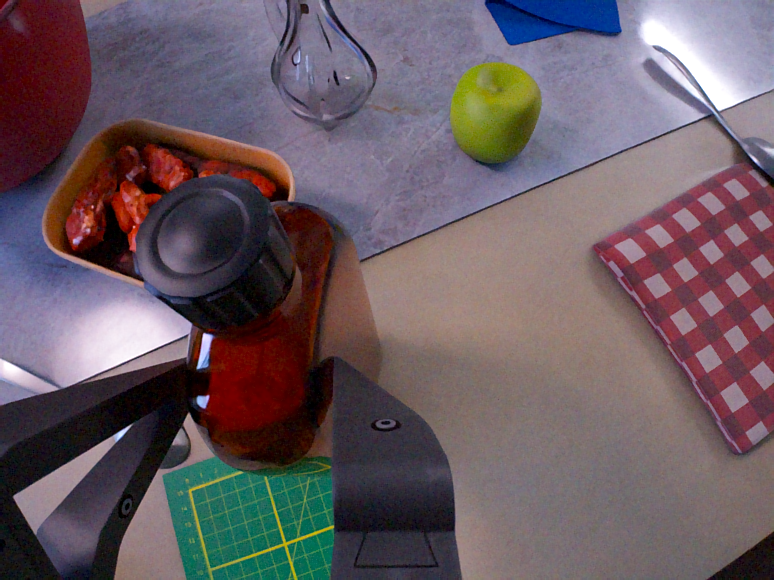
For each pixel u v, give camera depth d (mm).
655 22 395
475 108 290
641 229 312
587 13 387
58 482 275
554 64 378
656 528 250
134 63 404
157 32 418
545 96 365
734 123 352
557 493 261
